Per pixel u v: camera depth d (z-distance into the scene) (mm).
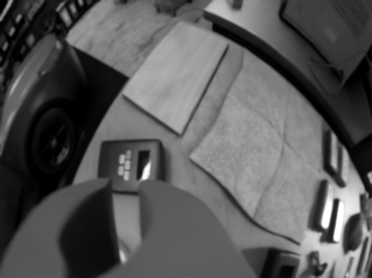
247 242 185
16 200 378
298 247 173
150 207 52
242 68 268
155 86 246
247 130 230
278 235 184
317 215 176
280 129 230
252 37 297
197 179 213
